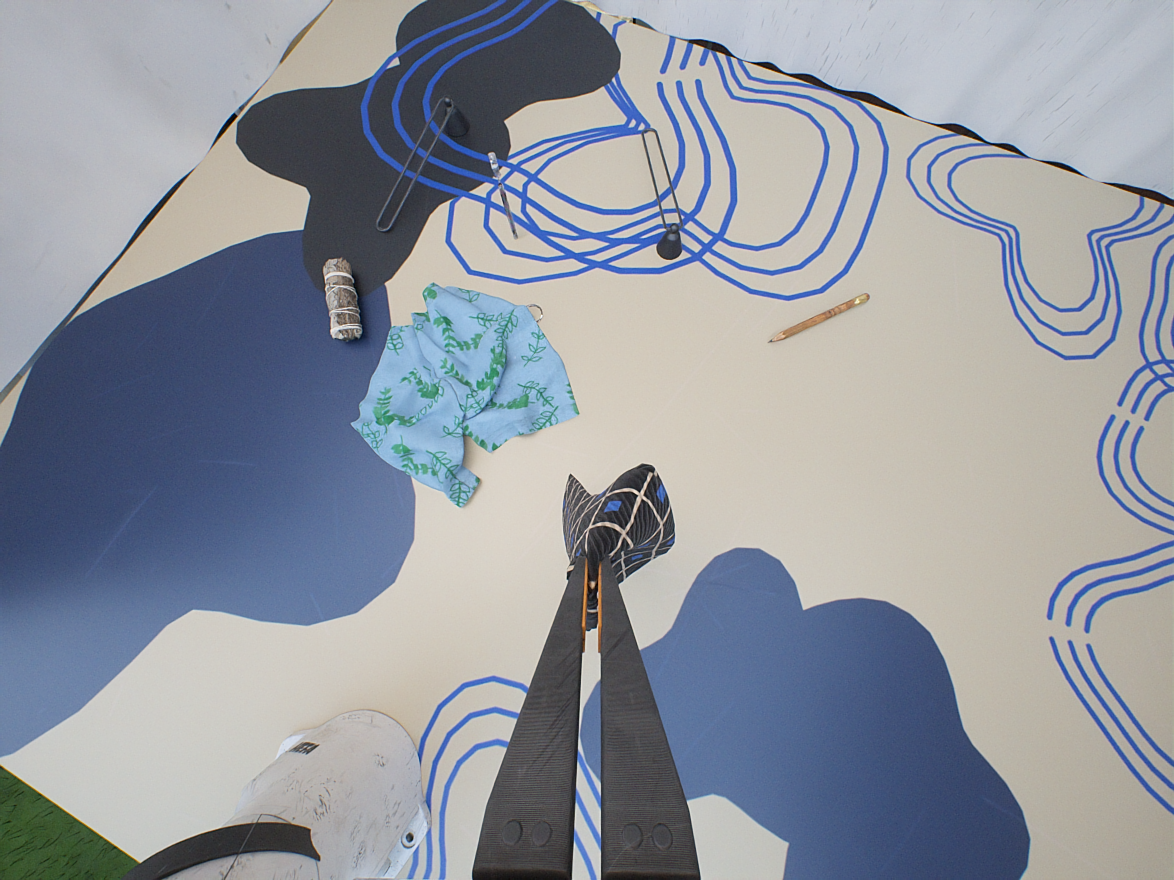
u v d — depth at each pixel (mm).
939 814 427
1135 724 442
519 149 625
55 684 470
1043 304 553
